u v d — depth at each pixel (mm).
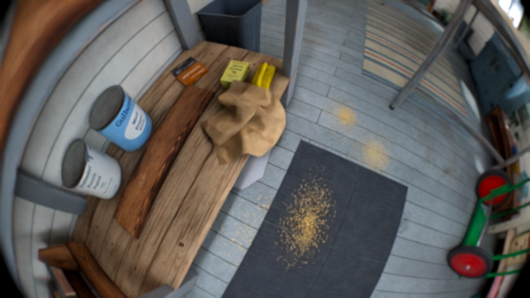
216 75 687
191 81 664
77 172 329
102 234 420
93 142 506
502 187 339
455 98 921
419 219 610
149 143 550
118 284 343
